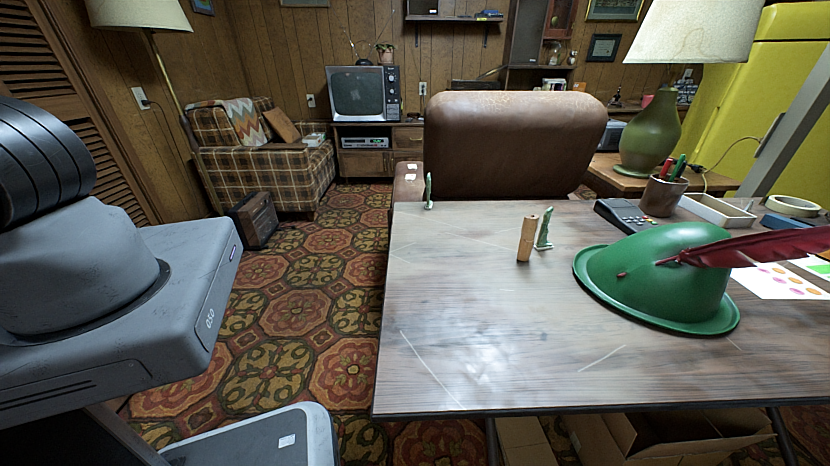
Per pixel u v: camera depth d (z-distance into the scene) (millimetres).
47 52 1257
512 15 2429
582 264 576
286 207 2143
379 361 393
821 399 354
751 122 1386
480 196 965
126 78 1590
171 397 1090
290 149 1948
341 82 2384
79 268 284
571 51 2489
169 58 1877
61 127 278
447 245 641
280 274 1720
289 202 2123
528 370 382
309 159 2060
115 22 1283
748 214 718
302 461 709
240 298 1545
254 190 2064
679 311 443
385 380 369
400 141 2644
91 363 282
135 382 308
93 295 297
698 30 792
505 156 848
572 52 2487
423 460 921
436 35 2632
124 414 1037
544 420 1025
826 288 524
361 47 2657
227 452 725
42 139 261
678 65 928
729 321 453
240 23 2530
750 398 352
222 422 1015
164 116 1720
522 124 789
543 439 952
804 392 358
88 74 1392
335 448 801
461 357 399
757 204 834
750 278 546
